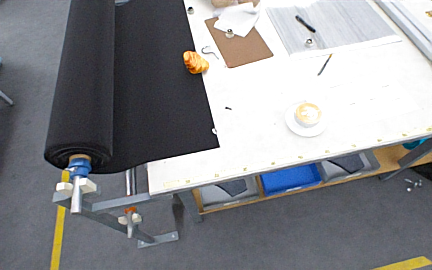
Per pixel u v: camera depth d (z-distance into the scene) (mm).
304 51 1099
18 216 1669
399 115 911
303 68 1051
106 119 781
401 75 1010
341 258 1460
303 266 1448
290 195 1665
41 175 1817
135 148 897
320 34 1153
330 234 1530
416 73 1012
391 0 1206
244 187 1442
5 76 2364
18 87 2282
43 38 2635
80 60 833
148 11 1297
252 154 855
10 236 1604
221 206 1393
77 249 1548
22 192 1756
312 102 958
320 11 1242
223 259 1485
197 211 1340
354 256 1463
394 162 1498
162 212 1644
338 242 1505
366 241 1501
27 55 2505
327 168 1494
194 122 932
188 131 912
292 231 1549
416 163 1489
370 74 1019
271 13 1249
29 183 1789
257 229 1564
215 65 1081
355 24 1180
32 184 1784
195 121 934
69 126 694
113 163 887
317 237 1525
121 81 1097
